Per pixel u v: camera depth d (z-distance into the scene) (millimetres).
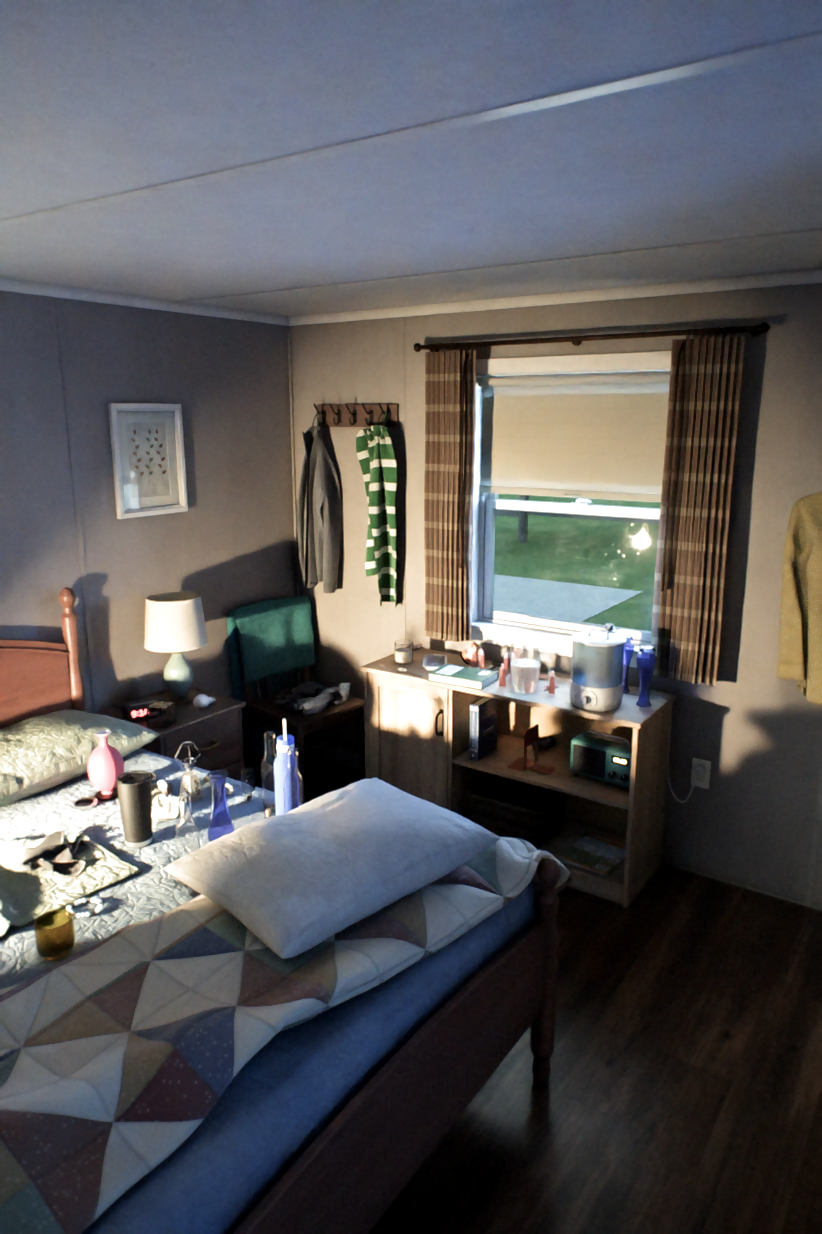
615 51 1079
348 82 1176
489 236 2190
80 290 3073
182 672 3420
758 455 2919
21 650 2999
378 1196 1635
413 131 1367
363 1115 1551
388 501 3721
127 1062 1427
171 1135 1360
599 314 3137
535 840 3336
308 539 3952
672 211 1929
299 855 1877
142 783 2265
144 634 3520
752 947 2880
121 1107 1372
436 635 3722
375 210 1909
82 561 3232
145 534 3459
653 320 3031
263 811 2519
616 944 2896
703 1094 2261
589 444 3278
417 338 3595
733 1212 1931
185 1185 1307
